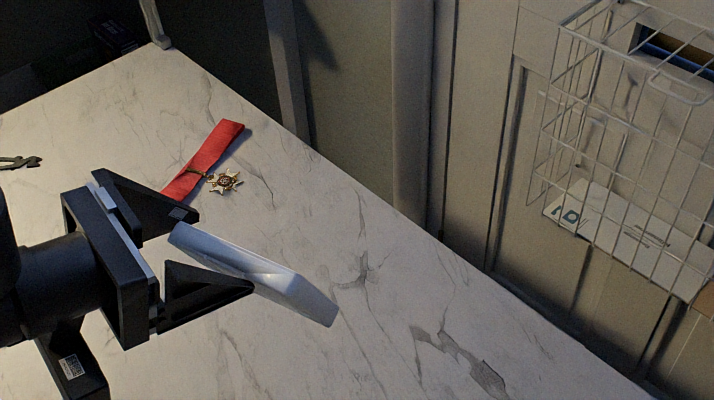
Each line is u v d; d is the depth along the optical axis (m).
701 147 0.952
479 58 1.178
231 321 0.867
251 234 0.961
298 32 1.559
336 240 0.946
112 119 1.140
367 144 1.595
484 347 0.826
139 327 0.491
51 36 2.239
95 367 0.499
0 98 2.214
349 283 0.897
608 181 1.120
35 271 0.454
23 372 0.834
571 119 1.107
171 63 1.236
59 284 0.461
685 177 0.998
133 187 0.537
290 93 1.655
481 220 1.426
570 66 1.043
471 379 0.799
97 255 0.474
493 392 0.787
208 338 0.852
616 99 1.013
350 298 0.881
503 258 1.464
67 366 0.496
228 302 0.548
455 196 1.449
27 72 2.229
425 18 1.197
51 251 0.468
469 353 0.821
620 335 1.293
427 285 0.889
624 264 1.019
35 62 2.198
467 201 1.427
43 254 0.466
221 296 0.538
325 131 1.712
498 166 1.302
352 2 1.352
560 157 1.099
